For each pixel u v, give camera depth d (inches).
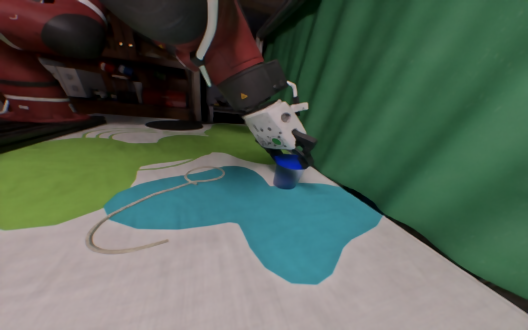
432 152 10.21
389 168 12.99
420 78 10.79
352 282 7.30
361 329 5.75
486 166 8.47
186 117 61.36
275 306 6.09
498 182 8.08
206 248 8.04
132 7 3.75
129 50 49.47
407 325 6.02
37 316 5.09
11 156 14.30
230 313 5.73
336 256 8.50
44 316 5.11
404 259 8.84
